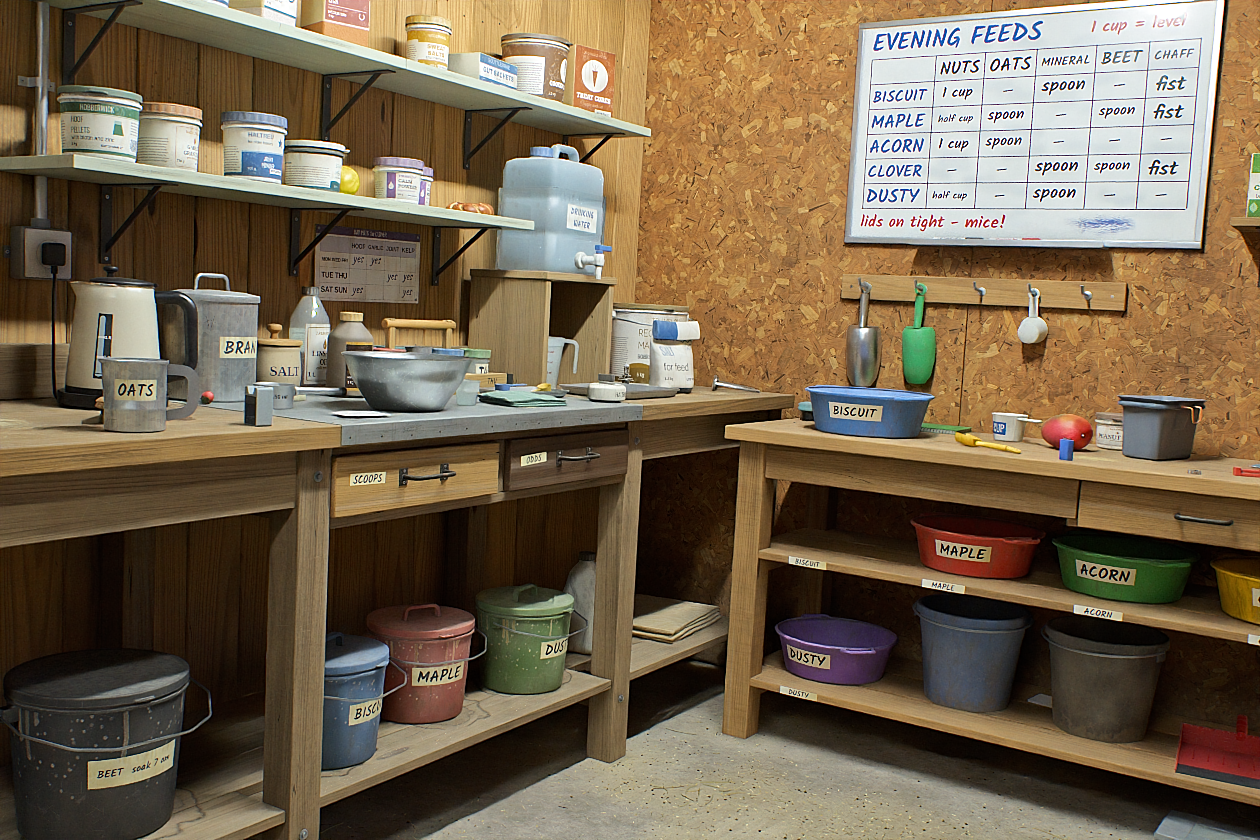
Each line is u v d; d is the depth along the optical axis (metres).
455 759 2.902
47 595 2.289
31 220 2.176
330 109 2.744
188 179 2.179
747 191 3.647
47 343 2.226
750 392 3.520
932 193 3.329
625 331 3.486
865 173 3.430
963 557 2.905
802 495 3.595
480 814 2.599
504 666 2.749
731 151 3.669
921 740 3.210
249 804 2.096
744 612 3.127
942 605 3.151
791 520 3.618
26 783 1.893
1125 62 3.048
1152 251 3.046
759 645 3.159
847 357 3.446
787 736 3.185
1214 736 2.776
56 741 1.863
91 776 1.877
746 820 2.642
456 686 2.568
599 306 3.290
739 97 3.647
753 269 3.648
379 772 2.267
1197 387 3.005
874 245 3.439
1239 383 2.954
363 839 2.449
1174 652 3.061
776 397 3.425
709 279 3.730
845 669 3.099
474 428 2.341
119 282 2.097
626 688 2.956
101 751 1.829
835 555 3.094
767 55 3.591
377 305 2.934
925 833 2.625
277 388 2.244
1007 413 3.137
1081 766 3.082
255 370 2.405
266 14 2.380
